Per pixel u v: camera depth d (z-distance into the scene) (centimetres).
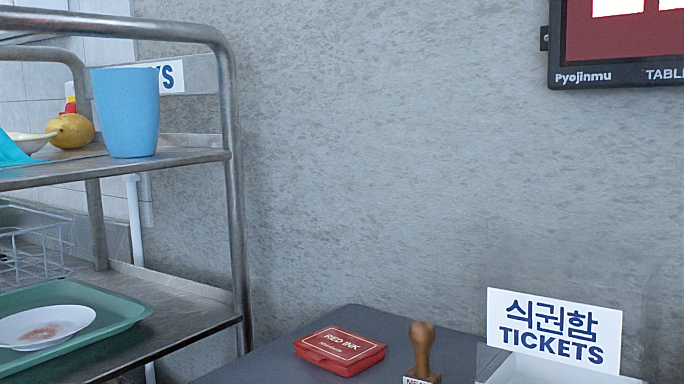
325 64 80.2
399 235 76.7
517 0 61.9
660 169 55.7
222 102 78.6
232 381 61.6
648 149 56.1
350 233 82.2
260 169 92.2
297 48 83.1
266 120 89.5
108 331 73.8
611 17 52.6
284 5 83.4
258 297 97.5
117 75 70.3
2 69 147.1
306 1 80.6
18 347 70.2
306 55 82.2
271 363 65.4
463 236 70.6
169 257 113.0
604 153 58.7
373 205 78.7
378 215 78.5
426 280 75.1
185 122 102.8
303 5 81.1
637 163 56.9
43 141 78.4
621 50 52.5
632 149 57.0
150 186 113.4
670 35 49.9
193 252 107.6
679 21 49.3
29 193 148.6
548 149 62.3
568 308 44.6
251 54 89.3
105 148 90.8
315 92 82.2
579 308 44.1
